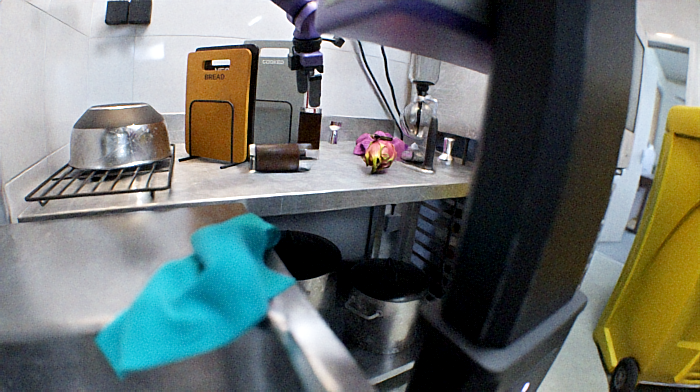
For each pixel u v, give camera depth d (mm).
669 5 1465
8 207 316
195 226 406
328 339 242
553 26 175
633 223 3706
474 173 264
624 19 203
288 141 926
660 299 924
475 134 1054
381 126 1342
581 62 176
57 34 457
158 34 821
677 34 1490
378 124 1332
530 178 211
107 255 301
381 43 375
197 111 727
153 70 855
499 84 224
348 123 1260
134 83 836
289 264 941
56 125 528
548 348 304
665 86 4815
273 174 691
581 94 183
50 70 457
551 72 185
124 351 187
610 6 180
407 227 1475
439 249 1461
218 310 239
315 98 743
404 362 1046
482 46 293
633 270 1196
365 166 860
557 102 190
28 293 205
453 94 1117
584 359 1262
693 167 814
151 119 607
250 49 669
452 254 1385
